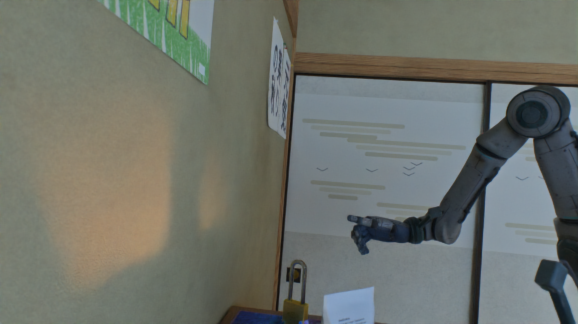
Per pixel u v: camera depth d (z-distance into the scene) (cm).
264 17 102.6
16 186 25.3
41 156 27.3
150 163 43.8
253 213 107.1
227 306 85.0
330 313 39.9
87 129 32.1
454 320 161.5
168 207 49.6
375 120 168.5
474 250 162.0
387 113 168.1
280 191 163.3
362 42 166.6
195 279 62.3
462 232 162.7
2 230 24.4
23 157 25.7
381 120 168.2
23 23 24.9
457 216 87.1
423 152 165.8
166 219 49.3
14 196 25.2
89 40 31.6
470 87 165.1
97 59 32.8
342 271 167.0
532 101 69.6
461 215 86.9
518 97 71.6
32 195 26.7
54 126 28.3
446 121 165.4
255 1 90.6
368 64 165.5
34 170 26.7
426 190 165.0
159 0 42.6
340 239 167.7
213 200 68.9
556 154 70.1
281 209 164.5
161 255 48.6
